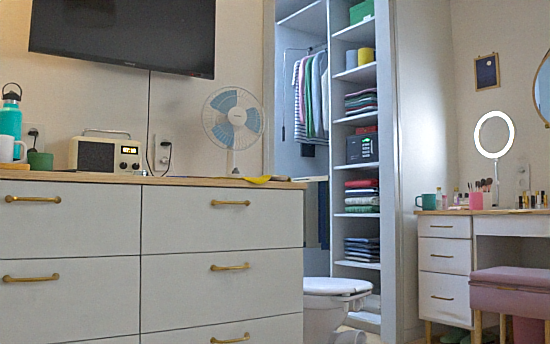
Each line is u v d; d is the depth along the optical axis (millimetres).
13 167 1270
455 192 3039
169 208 1492
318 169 4029
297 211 1765
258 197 1676
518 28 2763
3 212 1229
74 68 1795
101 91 1847
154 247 1454
